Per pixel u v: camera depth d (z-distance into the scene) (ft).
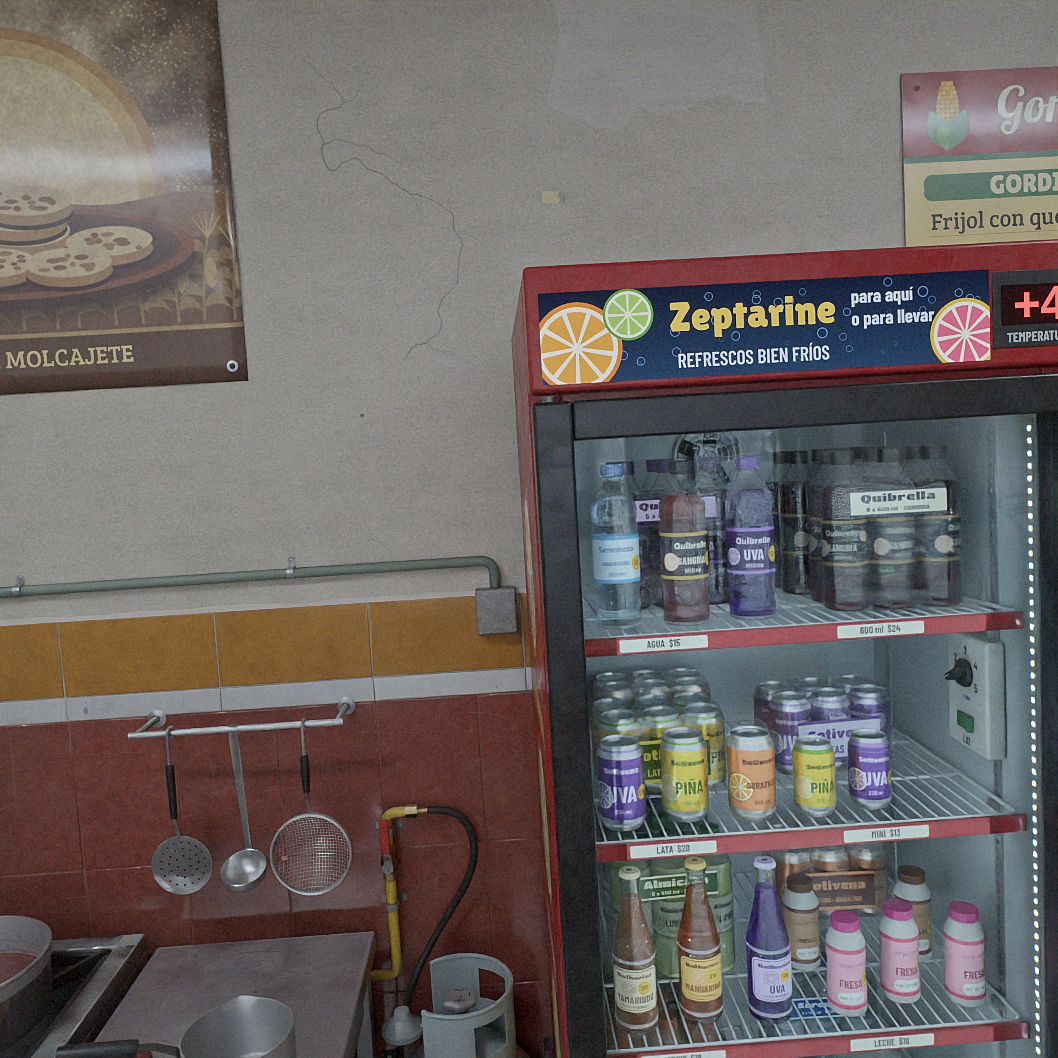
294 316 5.754
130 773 5.919
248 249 5.712
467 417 5.843
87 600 5.847
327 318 5.763
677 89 5.731
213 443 5.798
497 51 5.673
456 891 6.061
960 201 5.827
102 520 5.810
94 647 5.846
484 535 5.907
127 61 5.573
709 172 5.778
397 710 5.950
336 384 5.797
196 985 5.380
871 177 5.817
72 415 5.752
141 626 5.846
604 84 5.712
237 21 5.603
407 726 5.961
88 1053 4.225
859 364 3.575
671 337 3.540
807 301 3.548
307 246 5.724
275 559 5.870
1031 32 5.783
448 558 5.855
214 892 6.000
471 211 5.743
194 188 5.642
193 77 5.592
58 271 5.675
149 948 6.015
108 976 5.358
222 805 5.958
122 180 5.630
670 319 3.534
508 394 5.841
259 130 5.658
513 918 6.089
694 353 3.548
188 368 5.742
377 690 5.934
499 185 5.737
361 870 6.025
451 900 6.065
